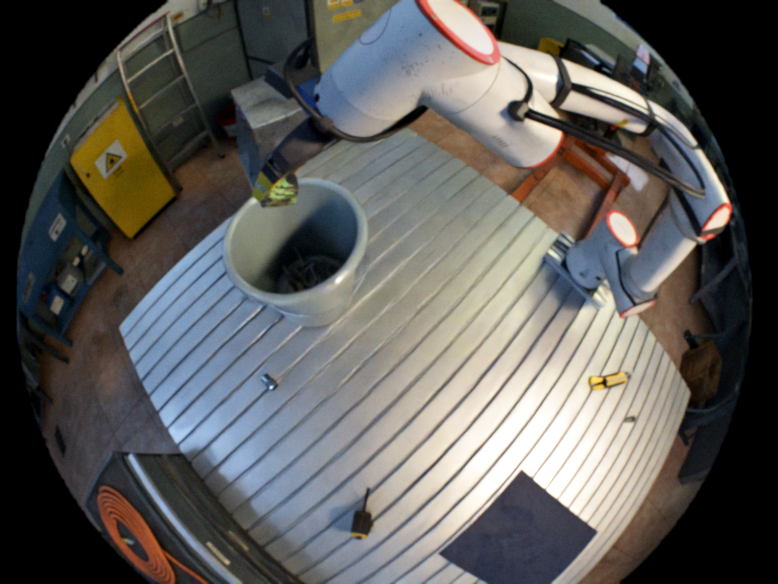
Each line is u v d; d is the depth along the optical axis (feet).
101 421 4.099
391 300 2.679
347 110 0.712
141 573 0.847
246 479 2.069
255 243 2.208
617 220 2.077
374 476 2.134
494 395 2.420
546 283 2.774
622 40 5.054
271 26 4.089
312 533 1.922
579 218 6.137
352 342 2.576
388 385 2.410
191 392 2.316
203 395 2.315
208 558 1.289
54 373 4.261
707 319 5.226
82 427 3.920
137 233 5.716
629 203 6.524
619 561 2.915
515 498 2.037
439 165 3.307
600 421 2.257
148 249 5.648
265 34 4.403
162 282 2.710
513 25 8.954
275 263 2.564
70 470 3.183
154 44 3.142
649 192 6.864
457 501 2.084
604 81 0.813
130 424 4.197
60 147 2.538
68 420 3.870
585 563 1.628
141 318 2.582
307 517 1.978
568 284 2.778
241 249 2.024
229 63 5.468
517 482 2.093
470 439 2.248
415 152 3.382
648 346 2.525
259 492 2.066
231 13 4.082
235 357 2.457
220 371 2.404
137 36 2.265
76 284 4.406
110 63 2.208
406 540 1.920
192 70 4.799
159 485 1.634
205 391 2.367
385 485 2.107
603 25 5.173
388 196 3.108
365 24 4.310
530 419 2.323
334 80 0.658
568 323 2.623
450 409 2.341
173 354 2.436
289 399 2.367
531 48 9.482
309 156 0.940
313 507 2.047
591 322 2.661
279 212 2.230
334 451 2.202
